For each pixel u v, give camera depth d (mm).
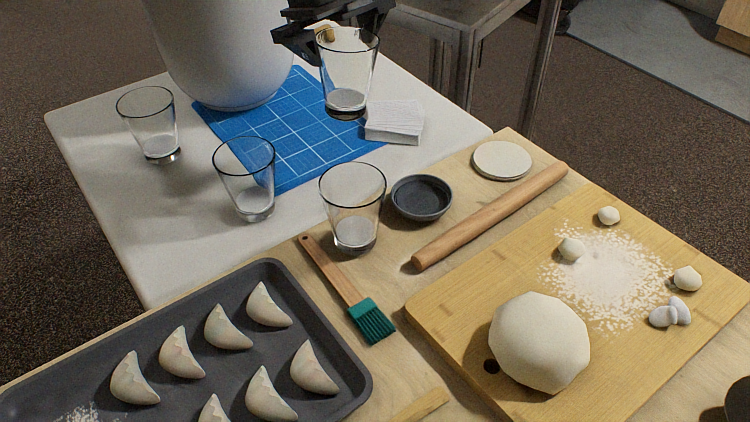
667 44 2552
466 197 802
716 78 2351
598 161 1988
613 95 2274
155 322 644
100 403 589
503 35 2629
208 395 593
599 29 2658
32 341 1502
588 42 2574
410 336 643
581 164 1978
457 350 607
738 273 1632
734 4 2380
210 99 932
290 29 671
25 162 2025
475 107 2228
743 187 1885
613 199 766
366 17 719
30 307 1580
